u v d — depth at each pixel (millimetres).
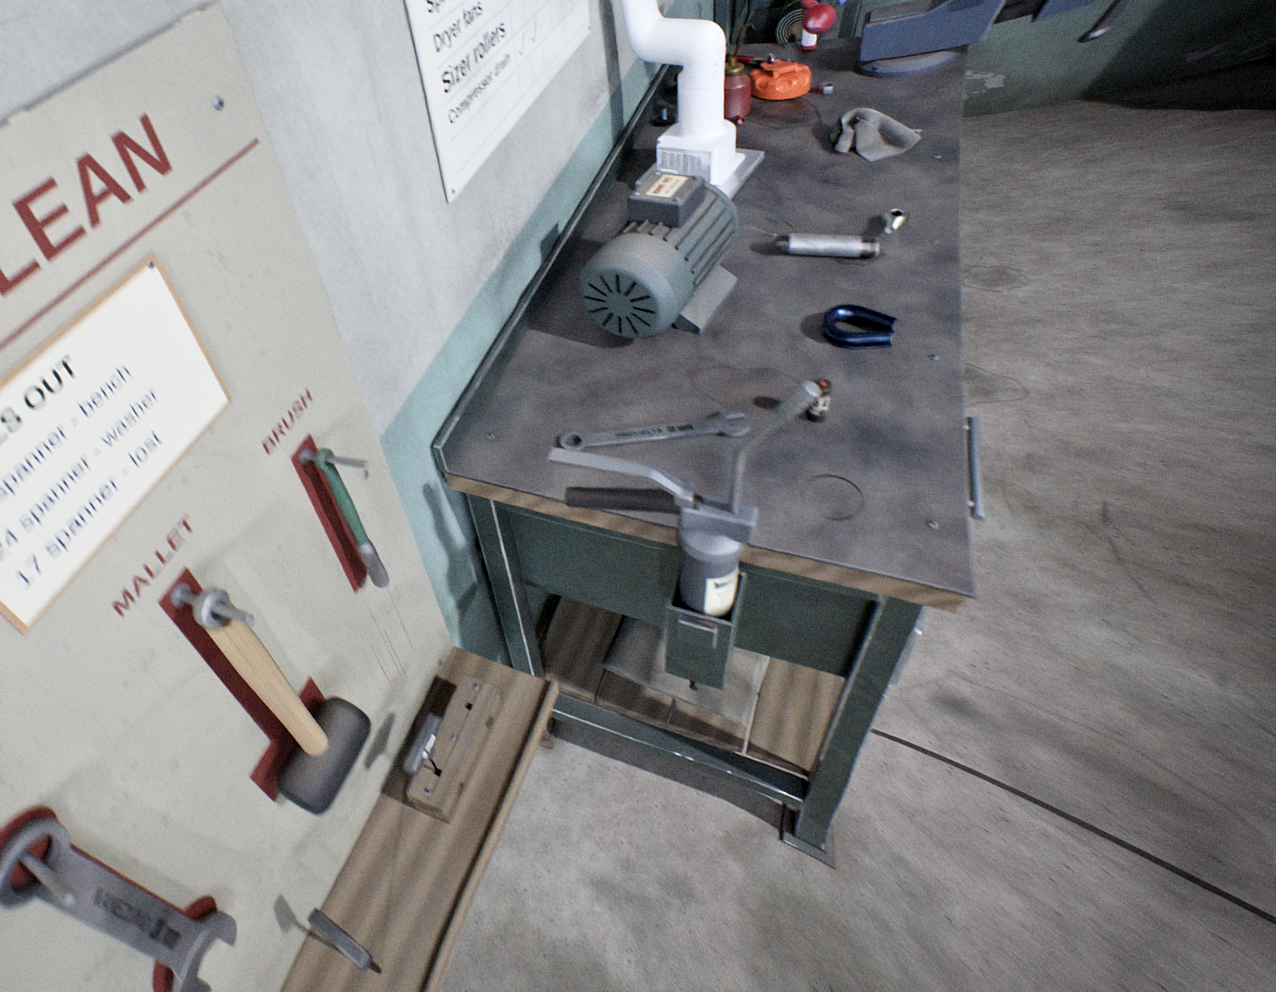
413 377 914
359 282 776
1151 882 1245
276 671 595
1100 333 1966
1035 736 1348
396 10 758
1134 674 1408
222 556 595
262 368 600
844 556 753
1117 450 1715
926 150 1276
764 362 996
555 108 1187
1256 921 1233
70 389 445
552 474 946
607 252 1018
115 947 554
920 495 780
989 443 1781
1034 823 1277
